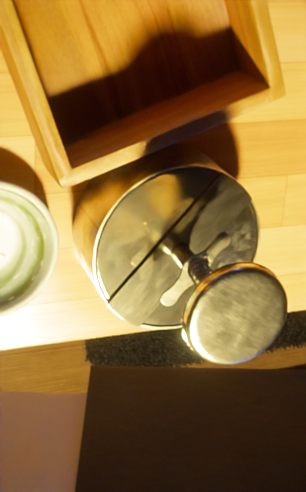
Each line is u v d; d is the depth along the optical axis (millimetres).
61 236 620
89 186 607
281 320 532
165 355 1818
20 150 586
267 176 656
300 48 623
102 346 1759
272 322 531
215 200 591
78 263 633
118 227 578
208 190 587
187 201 588
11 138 580
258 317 526
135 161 593
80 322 654
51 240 595
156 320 617
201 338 518
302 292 710
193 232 596
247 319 524
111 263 587
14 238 600
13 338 640
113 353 1772
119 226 578
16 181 593
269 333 533
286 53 621
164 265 599
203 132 624
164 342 1802
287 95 634
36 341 648
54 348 1737
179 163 579
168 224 590
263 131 640
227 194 593
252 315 524
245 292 515
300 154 658
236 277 509
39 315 640
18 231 598
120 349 1779
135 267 595
